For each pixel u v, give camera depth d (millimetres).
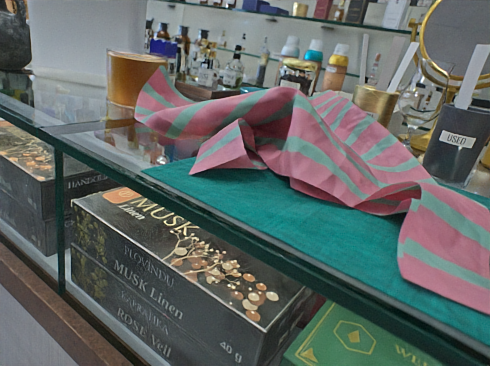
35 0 544
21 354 550
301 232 241
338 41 1566
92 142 380
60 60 578
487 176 538
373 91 445
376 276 208
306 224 253
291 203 284
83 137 389
